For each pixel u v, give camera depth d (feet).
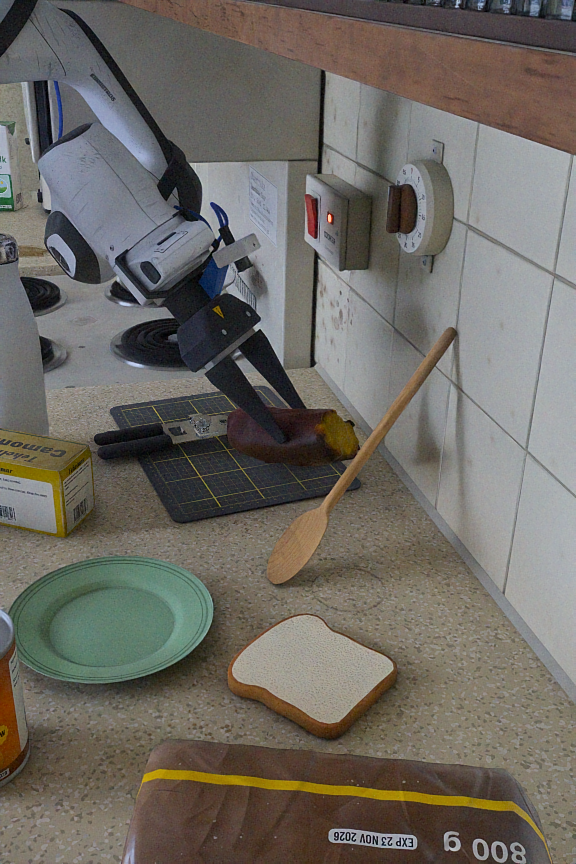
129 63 3.688
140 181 2.930
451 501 3.111
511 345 2.611
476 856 1.564
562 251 2.313
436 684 2.478
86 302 5.323
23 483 3.004
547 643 2.580
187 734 2.293
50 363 4.449
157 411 3.927
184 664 2.523
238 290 5.219
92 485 3.173
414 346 3.303
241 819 1.607
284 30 1.060
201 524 3.158
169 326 4.853
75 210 2.940
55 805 2.089
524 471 2.611
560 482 2.444
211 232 2.823
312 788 1.665
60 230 3.067
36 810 2.075
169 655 2.479
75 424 3.817
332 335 4.186
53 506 3.008
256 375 4.323
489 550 2.873
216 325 2.950
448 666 2.543
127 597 2.752
